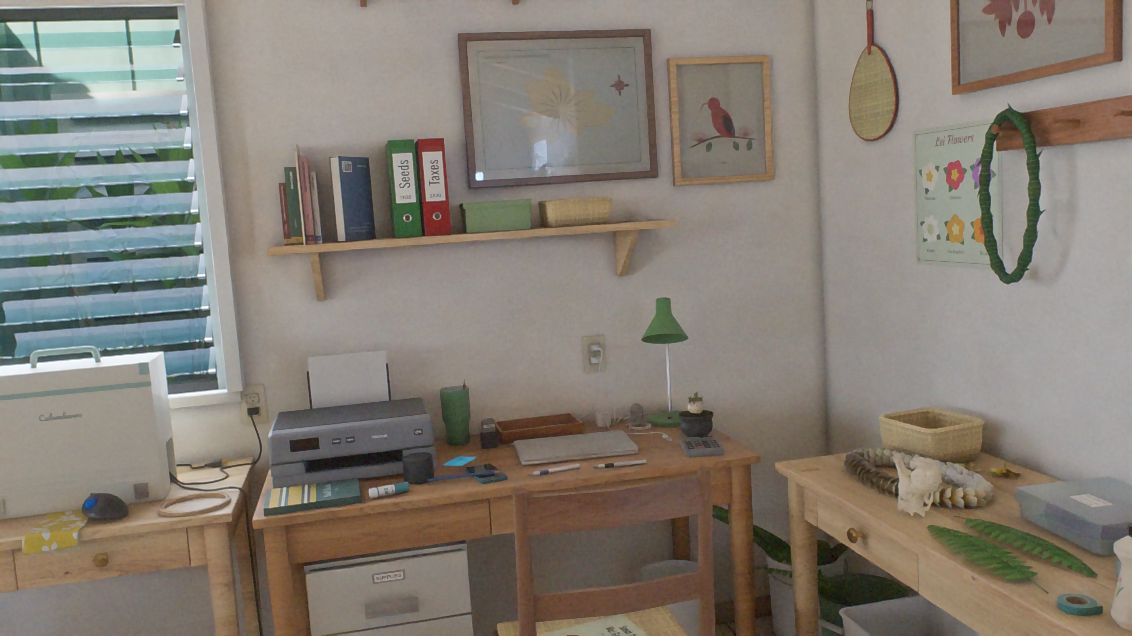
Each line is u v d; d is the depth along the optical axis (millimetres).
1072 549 1709
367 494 2339
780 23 3019
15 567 2179
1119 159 1892
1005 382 2289
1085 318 2018
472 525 2357
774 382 3138
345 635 2327
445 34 2787
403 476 2481
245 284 2730
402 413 2547
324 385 2698
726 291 3068
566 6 2859
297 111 2715
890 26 2628
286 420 2553
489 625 2998
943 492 1981
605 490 1758
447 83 2802
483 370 2912
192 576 2777
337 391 2708
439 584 2368
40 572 2187
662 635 2106
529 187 2888
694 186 3008
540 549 3011
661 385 3049
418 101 2789
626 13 2903
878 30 2688
